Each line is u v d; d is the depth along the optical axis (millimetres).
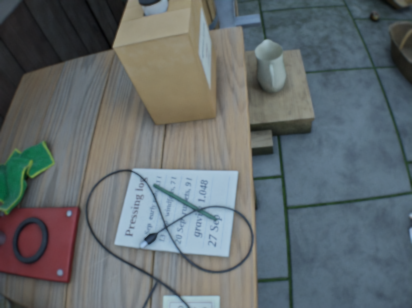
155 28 487
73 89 776
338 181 1410
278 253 1315
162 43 482
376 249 1218
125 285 504
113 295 498
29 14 1021
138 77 543
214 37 756
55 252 543
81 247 554
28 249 557
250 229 507
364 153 1447
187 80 549
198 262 501
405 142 1419
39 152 685
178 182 573
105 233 559
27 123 758
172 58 508
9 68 932
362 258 1216
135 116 681
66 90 781
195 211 528
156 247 521
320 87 1689
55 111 751
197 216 534
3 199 649
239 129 609
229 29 760
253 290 461
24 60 1003
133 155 631
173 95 581
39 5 1069
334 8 2002
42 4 1088
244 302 455
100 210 585
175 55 502
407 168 1359
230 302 459
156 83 555
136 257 525
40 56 1097
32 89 826
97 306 493
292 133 1574
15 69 964
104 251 542
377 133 1481
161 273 503
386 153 1419
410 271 1125
